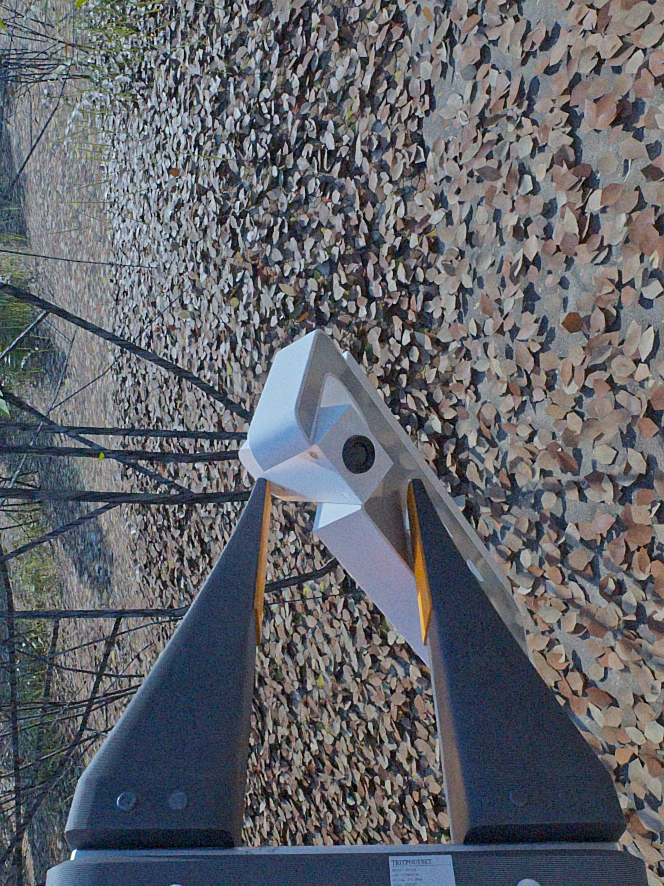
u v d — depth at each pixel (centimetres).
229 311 294.8
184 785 16.3
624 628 158.0
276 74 267.1
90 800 15.9
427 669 231.5
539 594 184.8
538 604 186.0
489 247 192.4
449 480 218.2
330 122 247.1
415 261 222.1
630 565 155.1
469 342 203.5
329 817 286.0
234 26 286.1
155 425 399.9
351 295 244.5
